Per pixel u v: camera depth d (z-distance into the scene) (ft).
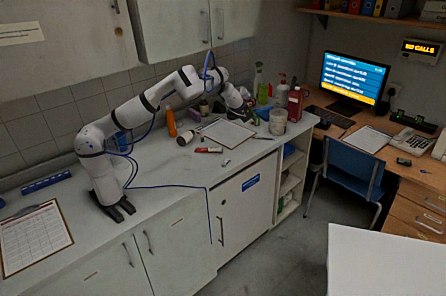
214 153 4.957
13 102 4.008
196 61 5.791
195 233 4.779
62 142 4.684
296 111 5.572
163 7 3.821
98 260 3.618
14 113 4.070
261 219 6.459
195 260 5.125
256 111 6.055
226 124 5.733
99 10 3.393
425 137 5.895
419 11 5.917
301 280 6.118
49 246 3.450
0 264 3.288
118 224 3.721
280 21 6.963
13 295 2.982
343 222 7.370
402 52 6.346
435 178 5.035
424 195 5.089
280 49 7.400
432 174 5.124
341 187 8.443
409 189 5.256
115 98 4.979
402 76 6.651
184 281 5.174
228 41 4.805
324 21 7.433
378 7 5.629
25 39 3.042
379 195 6.039
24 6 2.929
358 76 6.578
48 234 3.600
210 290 6.002
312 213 7.657
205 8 4.251
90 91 4.645
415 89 6.554
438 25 4.970
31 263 3.267
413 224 5.478
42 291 3.257
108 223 3.739
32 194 4.240
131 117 3.210
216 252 5.741
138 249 4.047
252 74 7.088
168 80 3.105
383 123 6.643
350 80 6.778
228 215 5.459
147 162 4.804
